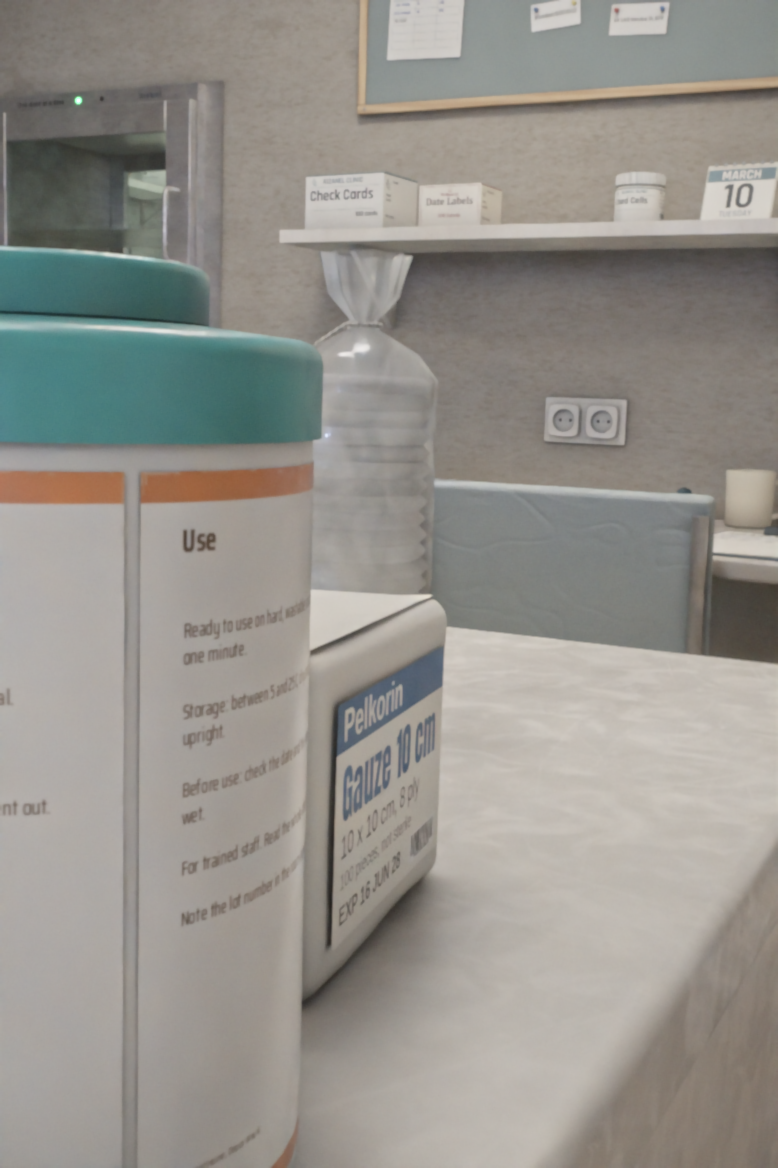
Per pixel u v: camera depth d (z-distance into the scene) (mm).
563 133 2420
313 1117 276
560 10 2383
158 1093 212
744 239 2174
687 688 697
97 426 191
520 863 430
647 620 1792
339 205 2438
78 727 197
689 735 600
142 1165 212
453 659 752
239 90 2697
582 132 2405
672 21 2304
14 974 200
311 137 2639
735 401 2342
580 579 1813
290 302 2702
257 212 2711
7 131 2891
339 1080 291
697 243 2252
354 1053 304
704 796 508
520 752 562
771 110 2261
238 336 206
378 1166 260
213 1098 219
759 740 595
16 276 203
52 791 197
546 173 2442
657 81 2326
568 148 2419
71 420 189
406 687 367
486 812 480
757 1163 613
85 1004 204
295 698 230
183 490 200
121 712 199
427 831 397
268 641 219
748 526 2223
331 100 2611
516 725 607
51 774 197
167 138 2719
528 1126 276
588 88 2380
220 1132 222
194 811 209
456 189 2340
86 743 198
